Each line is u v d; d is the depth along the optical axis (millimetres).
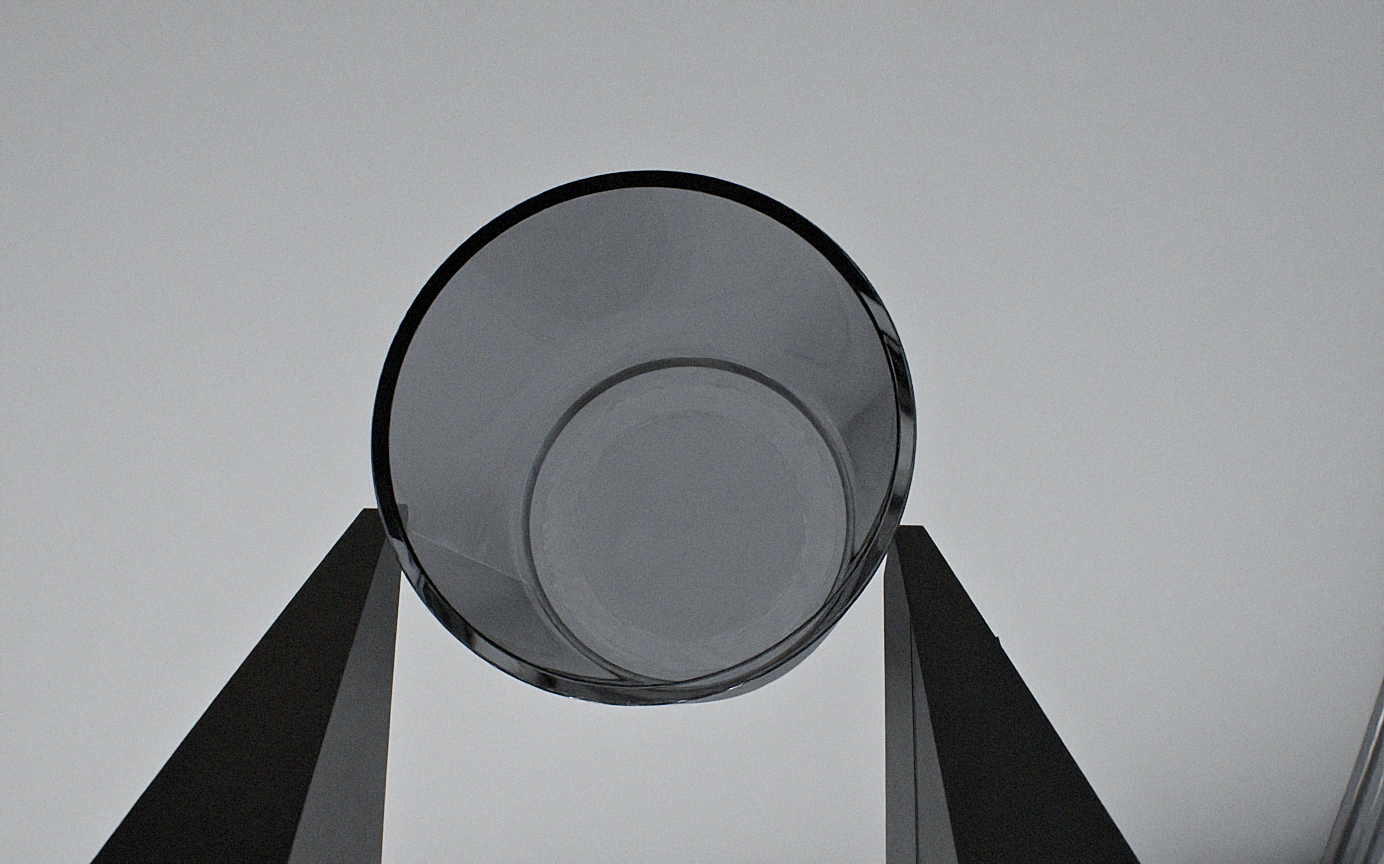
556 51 486
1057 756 144
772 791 686
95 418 511
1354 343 635
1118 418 622
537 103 494
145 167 470
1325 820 818
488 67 483
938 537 631
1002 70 528
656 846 687
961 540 635
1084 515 645
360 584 163
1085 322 593
